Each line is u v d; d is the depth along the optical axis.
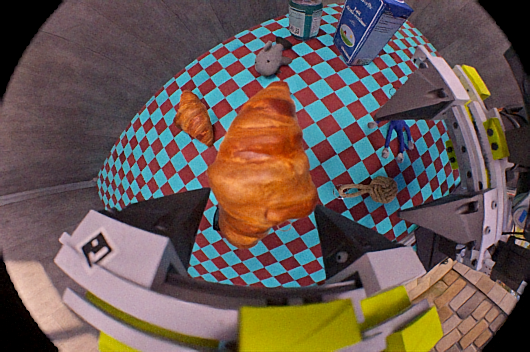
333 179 0.280
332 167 0.278
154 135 0.311
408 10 0.055
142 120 0.312
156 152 0.315
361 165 0.271
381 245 0.065
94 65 0.103
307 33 0.216
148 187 0.329
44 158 0.105
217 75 0.279
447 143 0.078
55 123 0.099
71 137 0.167
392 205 0.271
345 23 0.159
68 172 0.217
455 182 0.238
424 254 0.245
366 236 0.075
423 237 0.242
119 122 0.283
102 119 0.225
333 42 0.239
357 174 0.274
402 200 0.267
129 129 0.320
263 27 0.252
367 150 0.266
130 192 0.341
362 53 0.194
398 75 0.232
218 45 0.269
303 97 0.268
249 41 0.261
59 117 0.102
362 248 0.062
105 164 0.349
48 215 0.130
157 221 0.053
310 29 0.203
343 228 0.082
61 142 0.143
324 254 0.088
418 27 0.168
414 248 0.273
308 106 0.269
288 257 0.308
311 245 0.299
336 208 0.286
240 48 0.266
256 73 0.271
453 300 0.555
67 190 0.233
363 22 0.123
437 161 0.243
